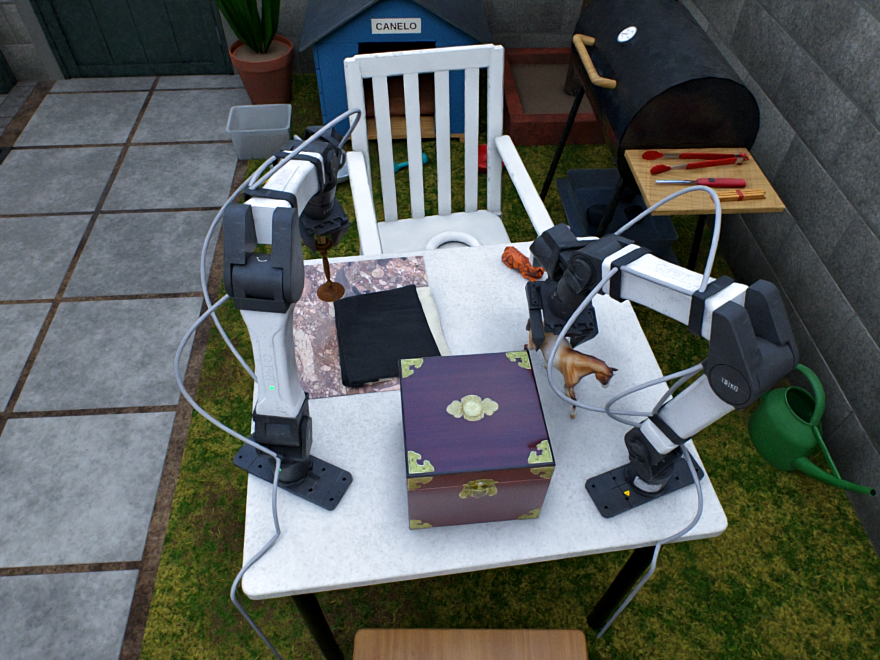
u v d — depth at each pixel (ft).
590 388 3.839
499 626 5.141
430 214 8.542
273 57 9.639
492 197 6.195
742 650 5.046
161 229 8.238
